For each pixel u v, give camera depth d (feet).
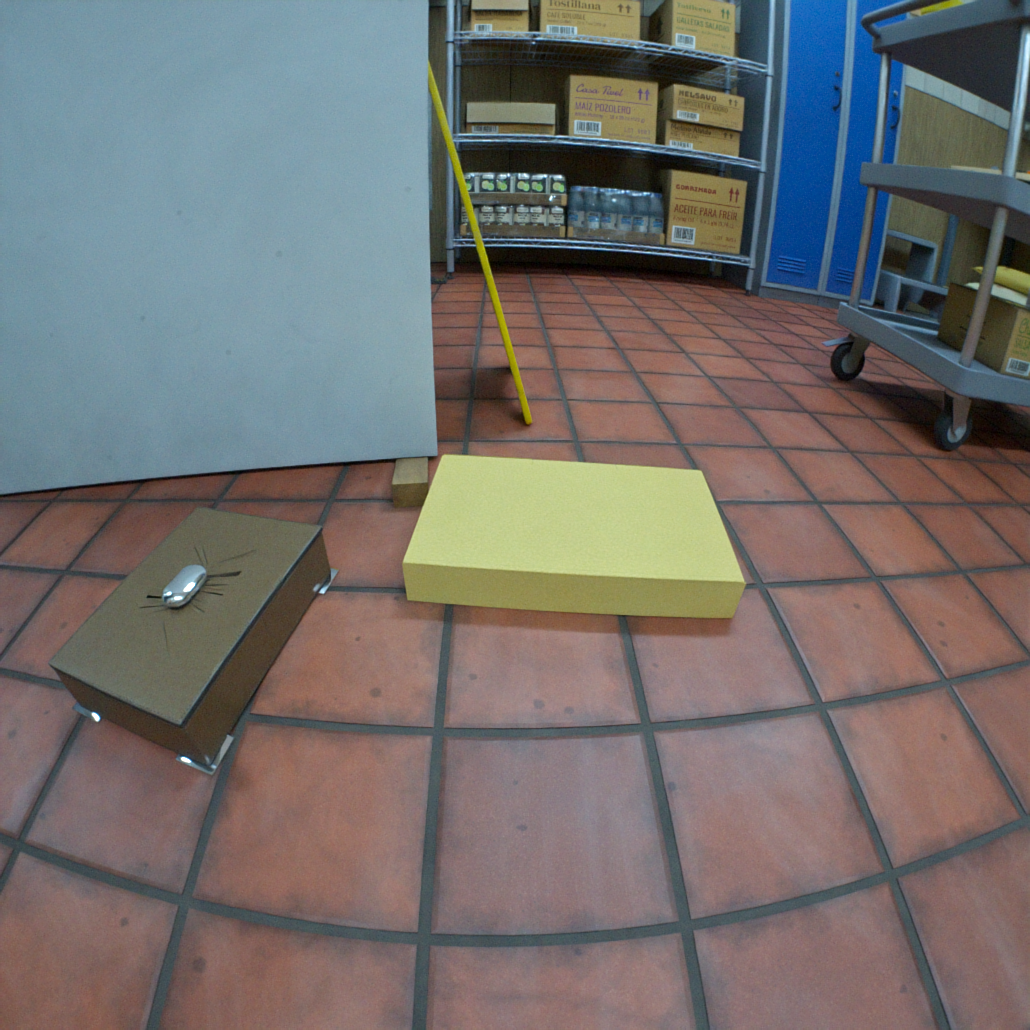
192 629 1.244
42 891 0.739
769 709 1.298
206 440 2.169
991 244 1.936
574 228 6.238
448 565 1.564
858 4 4.014
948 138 5.896
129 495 2.152
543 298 5.370
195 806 1.017
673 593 1.550
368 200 1.750
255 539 1.576
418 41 1.434
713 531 1.714
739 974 0.734
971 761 1.049
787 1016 0.642
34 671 1.263
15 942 0.622
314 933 0.816
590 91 5.143
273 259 1.810
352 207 1.755
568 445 2.548
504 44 5.158
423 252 1.894
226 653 1.189
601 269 7.333
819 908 0.822
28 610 1.479
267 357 2.021
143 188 1.538
